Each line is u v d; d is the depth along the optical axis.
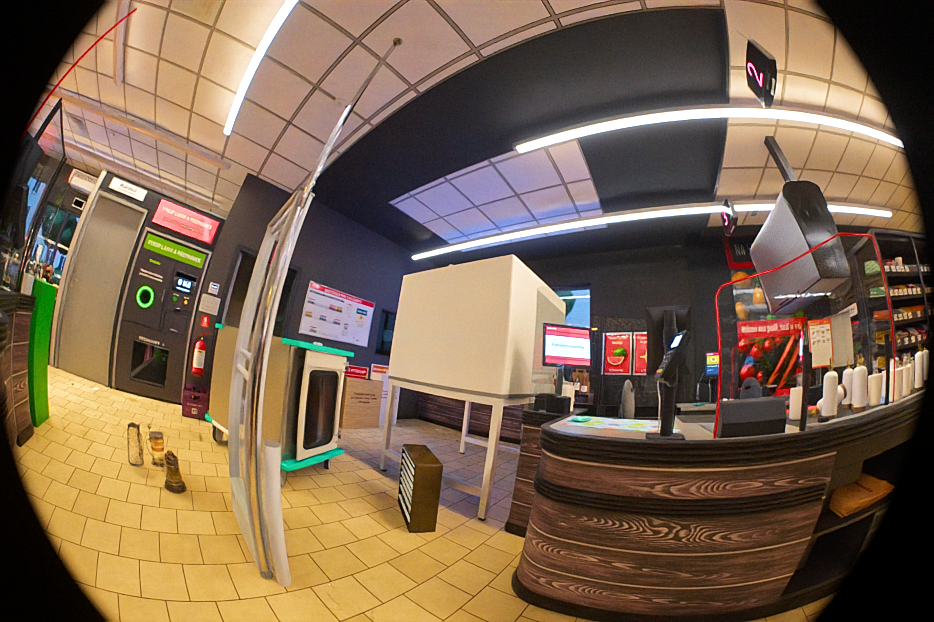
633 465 0.673
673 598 0.354
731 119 1.053
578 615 0.513
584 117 1.756
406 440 3.266
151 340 1.615
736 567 0.263
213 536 0.568
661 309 0.859
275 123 1.856
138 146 1.341
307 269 3.373
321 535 0.961
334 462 2.029
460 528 1.316
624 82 1.297
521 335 1.845
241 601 0.322
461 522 1.393
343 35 1.100
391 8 0.940
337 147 2.310
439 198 3.297
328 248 3.644
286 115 1.785
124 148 1.203
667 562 0.452
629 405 1.352
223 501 0.862
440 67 1.447
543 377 2.166
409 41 1.214
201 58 0.816
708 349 2.897
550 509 0.789
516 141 2.205
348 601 0.559
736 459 0.450
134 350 1.453
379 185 3.089
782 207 0.787
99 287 1.025
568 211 3.169
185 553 0.361
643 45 0.928
